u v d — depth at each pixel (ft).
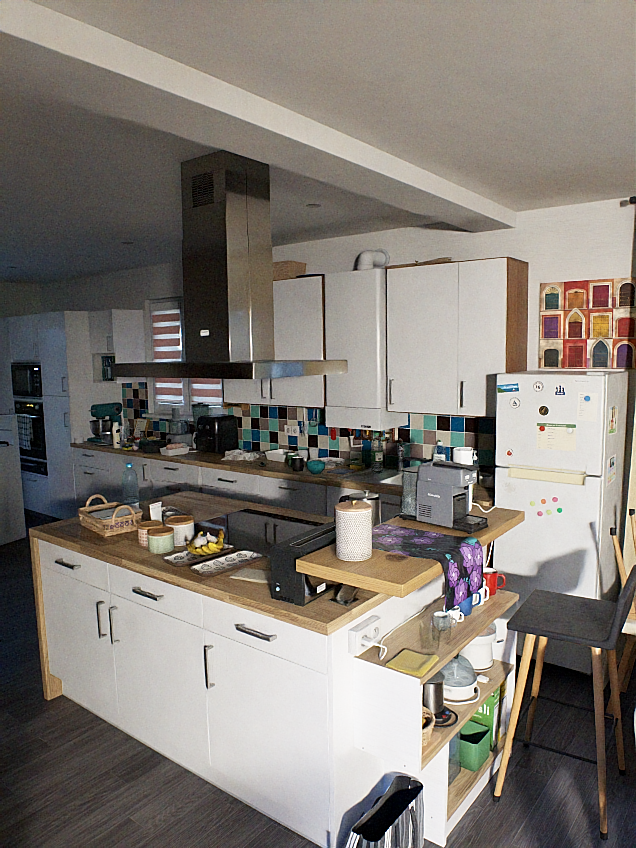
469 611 7.748
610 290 11.487
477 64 5.856
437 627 7.313
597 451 10.053
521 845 7.036
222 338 8.665
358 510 6.390
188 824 7.479
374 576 6.034
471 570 6.864
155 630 8.287
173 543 8.791
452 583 6.504
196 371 8.230
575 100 6.719
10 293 22.713
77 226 13.122
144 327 19.967
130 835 7.289
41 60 4.919
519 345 12.249
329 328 14.022
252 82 6.216
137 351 19.862
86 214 12.011
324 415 15.911
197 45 5.404
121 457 18.094
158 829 7.393
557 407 10.376
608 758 8.537
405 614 7.648
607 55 5.629
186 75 5.789
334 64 5.842
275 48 5.499
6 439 19.057
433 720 6.758
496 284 11.699
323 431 15.982
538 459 10.660
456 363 12.359
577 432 10.218
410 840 6.722
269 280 9.148
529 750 8.795
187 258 8.936
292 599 6.832
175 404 19.589
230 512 10.855
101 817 7.584
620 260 11.383
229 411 17.973
